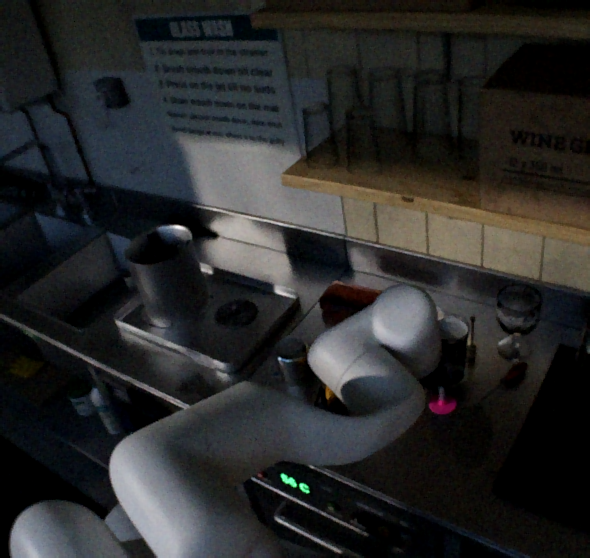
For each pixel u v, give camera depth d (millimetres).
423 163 1178
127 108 1811
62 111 1952
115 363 1514
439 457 1150
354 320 670
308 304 1577
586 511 999
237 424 532
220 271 1717
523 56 983
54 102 2012
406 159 1202
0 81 1723
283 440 560
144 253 1622
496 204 997
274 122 1510
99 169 2099
